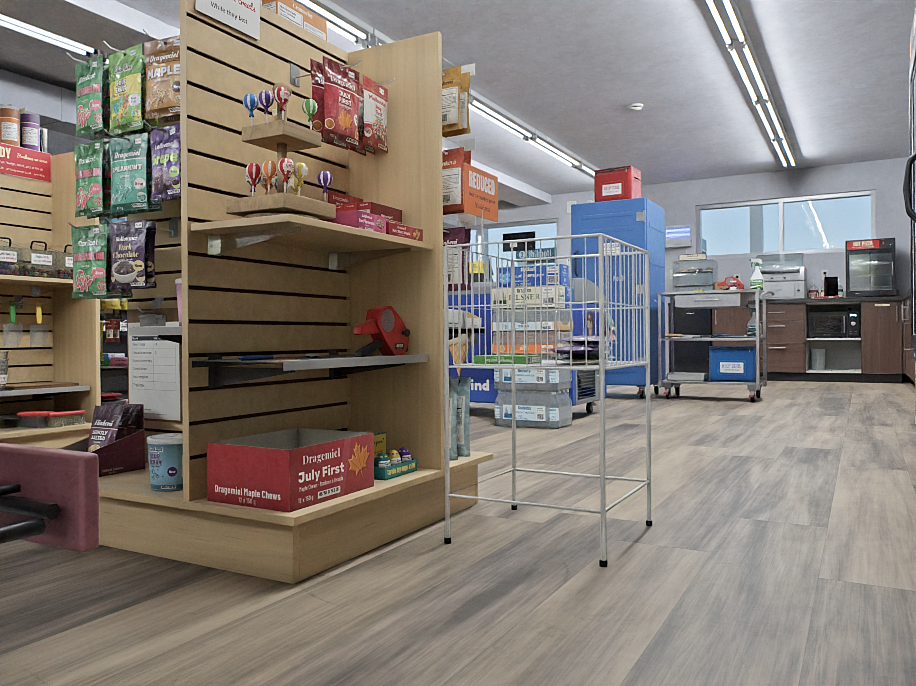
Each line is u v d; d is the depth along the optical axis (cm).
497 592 147.6
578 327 445.4
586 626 130.0
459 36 473.4
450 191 211.5
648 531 192.8
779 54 507.6
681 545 179.7
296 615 136.1
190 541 168.2
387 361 183.7
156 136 190.9
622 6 431.9
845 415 464.8
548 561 167.7
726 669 112.9
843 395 616.7
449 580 155.1
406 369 205.5
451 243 212.8
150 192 198.0
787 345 806.7
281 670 113.6
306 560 157.1
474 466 225.1
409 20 448.9
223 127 174.4
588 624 130.9
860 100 608.8
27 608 140.7
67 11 406.4
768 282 823.7
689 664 114.7
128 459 201.0
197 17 166.8
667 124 674.1
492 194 206.3
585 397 485.9
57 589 151.2
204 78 167.9
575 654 118.6
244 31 178.2
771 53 505.7
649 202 596.1
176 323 207.1
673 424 424.2
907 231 805.3
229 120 174.5
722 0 415.2
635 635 126.0
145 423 215.7
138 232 195.0
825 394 628.3
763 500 227.9
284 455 153.0
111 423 200.2
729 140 731.0
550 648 121.0
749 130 695.8
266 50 186.2
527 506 222.1
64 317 329.0
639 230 586.3
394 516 186.6
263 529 157.4
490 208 205.1
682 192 921.6
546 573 159.2
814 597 143.6
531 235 1024.3
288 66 192.5
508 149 760.0
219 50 171.9
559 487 249.7
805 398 590.4
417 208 203.6
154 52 190.2
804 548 176.5
